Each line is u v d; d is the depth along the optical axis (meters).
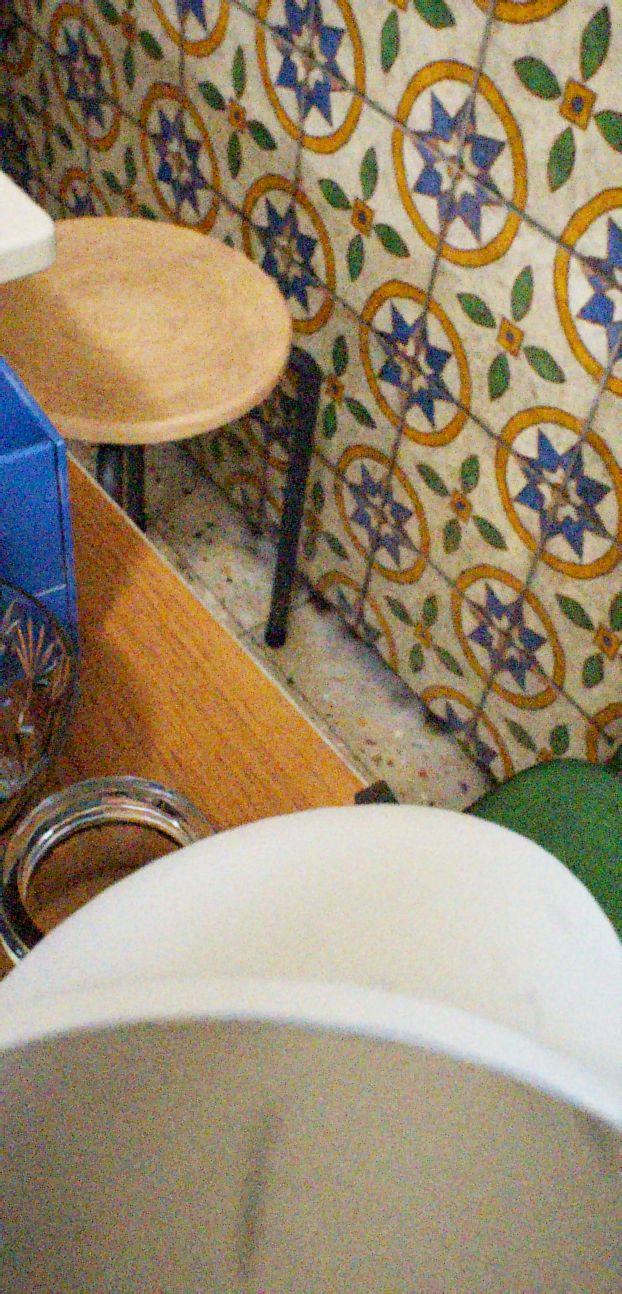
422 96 0.946
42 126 1.501
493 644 1.192
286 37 1.048
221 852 0.109
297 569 1.461
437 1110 0.058
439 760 1.311
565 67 0.824
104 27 1.283
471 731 1.297
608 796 0.768
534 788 0.768
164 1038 0.061
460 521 1.148
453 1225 0.051
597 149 0.832
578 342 0.924
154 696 0.409
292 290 1.209
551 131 0.857
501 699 1.223
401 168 1.001
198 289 1.053
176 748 0.397
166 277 1.059
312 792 0.393
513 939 0.091
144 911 0.103
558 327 0.934
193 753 0.396
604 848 0.738
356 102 1.011
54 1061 0.061
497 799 0.761
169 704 0.408
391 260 1.063
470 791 1.290
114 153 1.383
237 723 0.406
